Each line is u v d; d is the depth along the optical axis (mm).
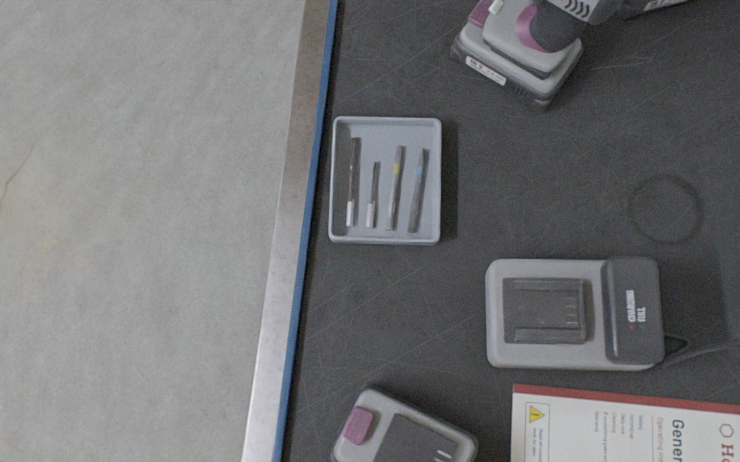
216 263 1844
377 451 743
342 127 895
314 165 877
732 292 849
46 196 1886
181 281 1834
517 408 820
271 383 863
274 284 888
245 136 1918
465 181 882
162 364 1790
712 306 846
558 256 860
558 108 901
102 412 1767
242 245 1853
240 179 1892
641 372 830
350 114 902
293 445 816
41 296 1830
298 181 917
